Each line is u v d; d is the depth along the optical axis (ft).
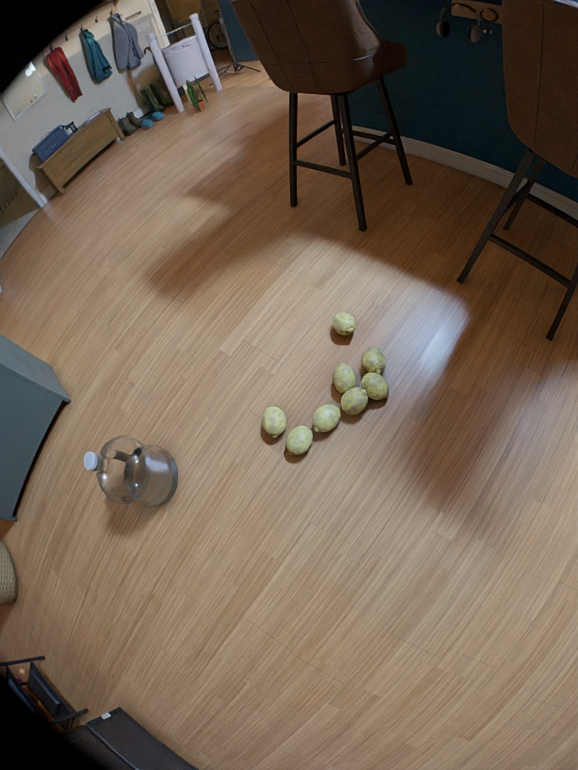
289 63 2.330
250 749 2.157
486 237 3.325
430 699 2.462
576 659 2.456
